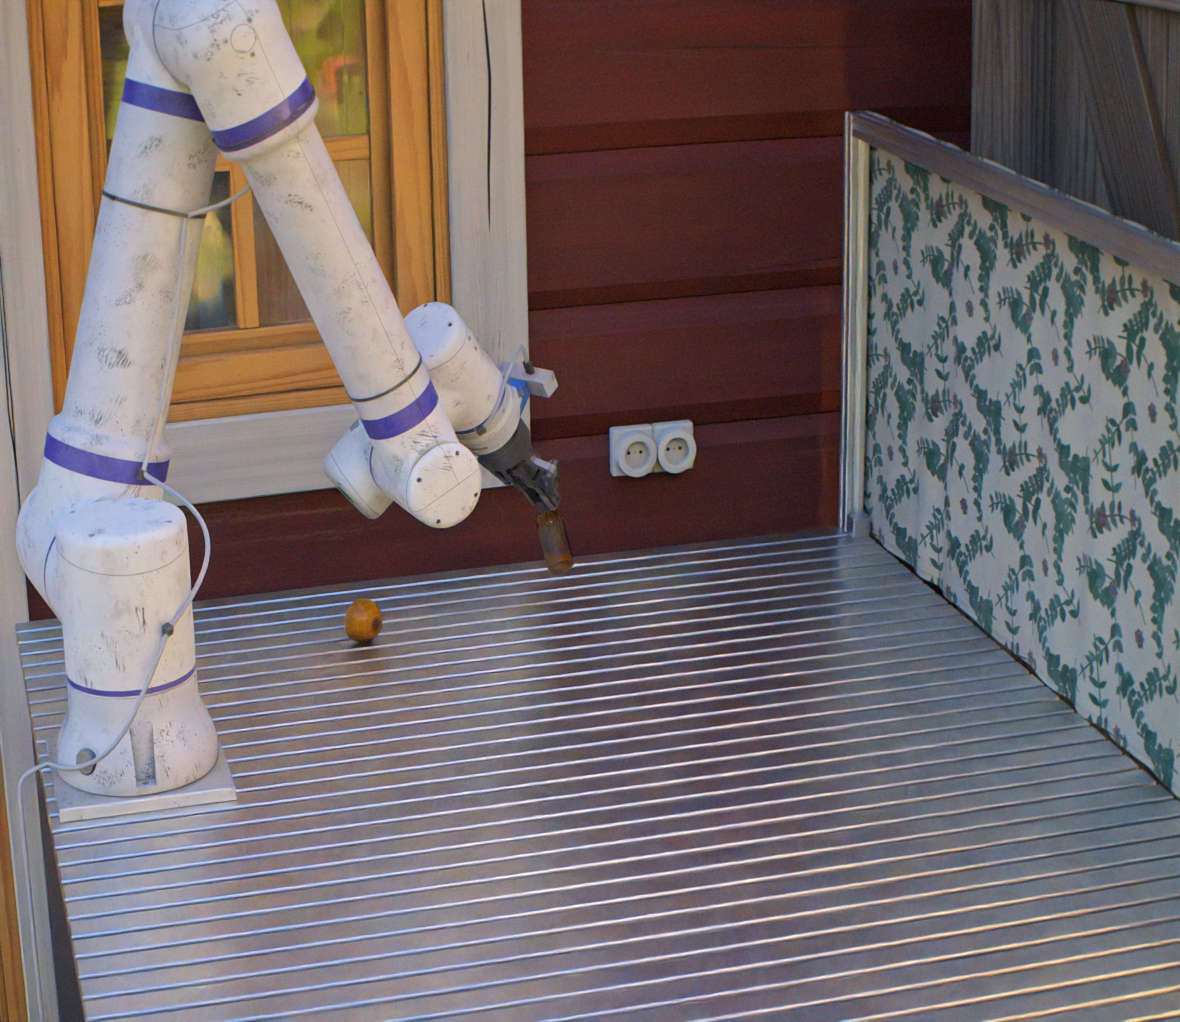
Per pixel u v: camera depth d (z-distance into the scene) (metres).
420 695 3.117
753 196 3.544
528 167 3.478
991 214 3.055
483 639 3.274
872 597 3.352
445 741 2.971
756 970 2.416
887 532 3.522
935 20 3.502
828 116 3.529
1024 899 2.521
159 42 2.727
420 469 2.904
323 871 2.667
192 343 3.500
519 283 3.502
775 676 3.111
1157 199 2.897
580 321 3.573
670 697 3.062
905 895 2.543
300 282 2.820
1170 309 2.615
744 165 3.526
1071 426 2.894
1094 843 2.628
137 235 2.830
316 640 3.301
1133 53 2.878
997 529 3.149
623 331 3.580
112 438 2.890
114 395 2.880
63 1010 3.587
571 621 3.320
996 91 3.163
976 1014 2.311
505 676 3.151
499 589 3.448
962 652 3.156
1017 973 2.378
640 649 3.215
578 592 3.422
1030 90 3.100
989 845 2.644
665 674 3.132
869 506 3.597
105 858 2.725
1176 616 2.690
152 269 2.842
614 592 3.415
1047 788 2.763
